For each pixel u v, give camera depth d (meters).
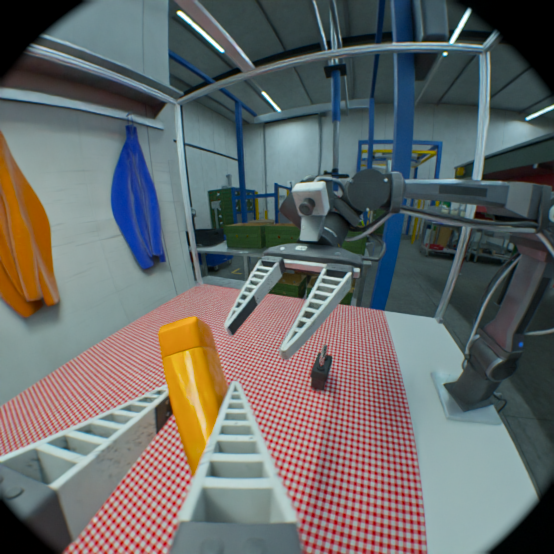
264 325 0.646
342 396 0.381
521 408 0.750
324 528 0.178
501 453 0.204
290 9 2.521
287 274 2.010
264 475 0.050
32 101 0.394
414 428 0.293
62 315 0.688
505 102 3.890
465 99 4.603
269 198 10.133
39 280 0.531
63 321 0.693
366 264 1.240
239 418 0.085
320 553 0.151
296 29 3.096
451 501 0.172
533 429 0.617
